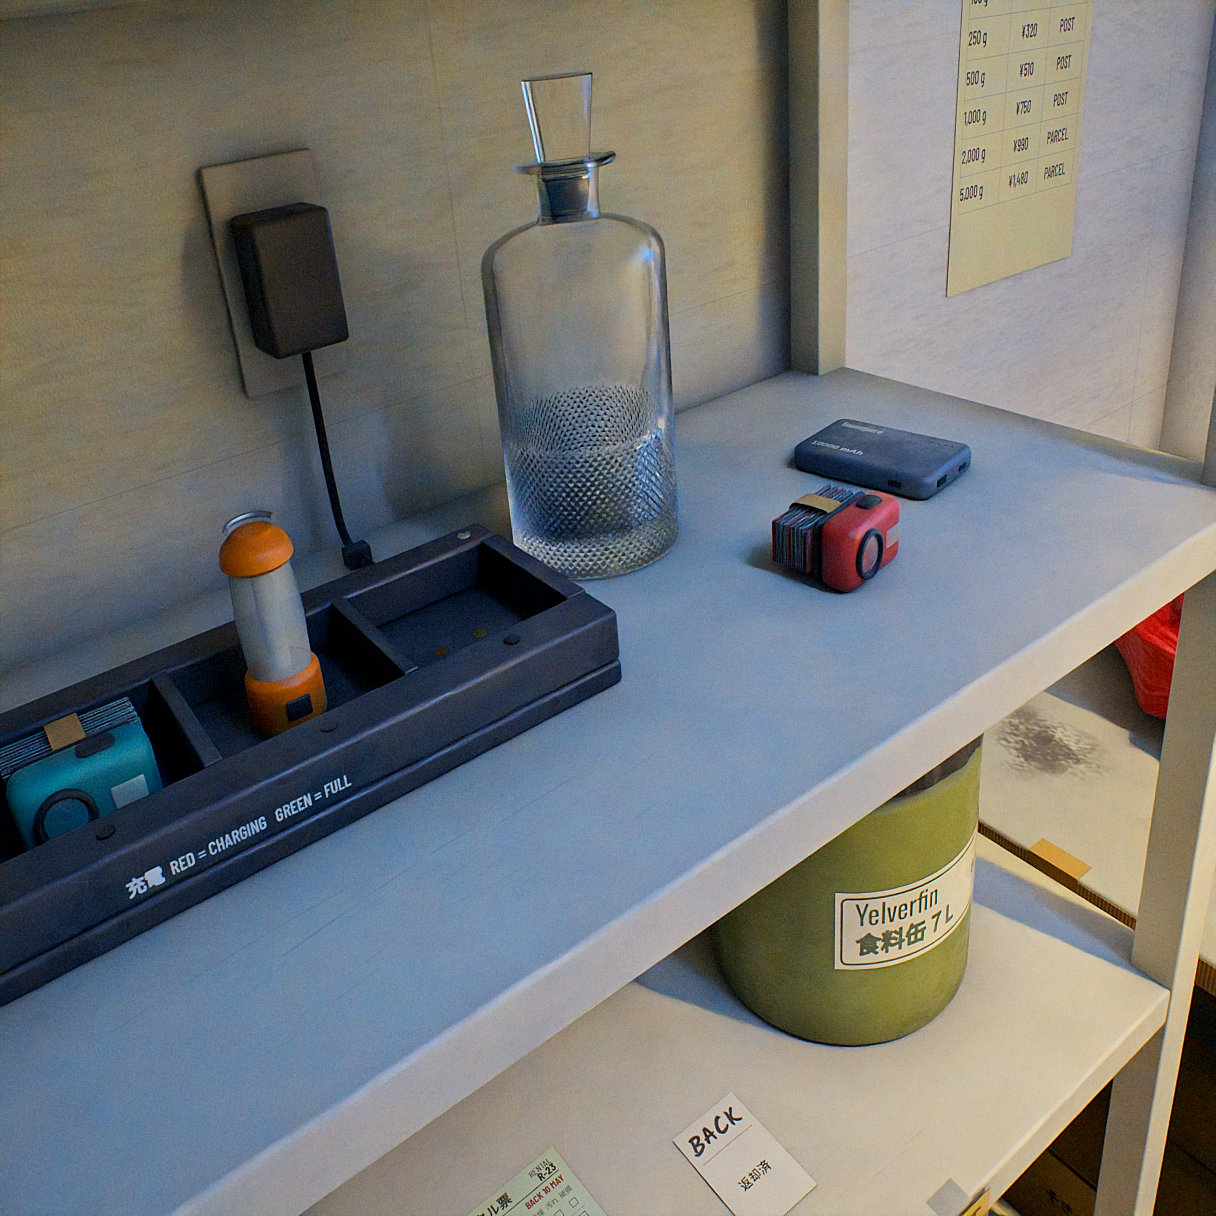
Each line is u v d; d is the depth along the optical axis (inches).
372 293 28.01
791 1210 27.05
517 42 28.49
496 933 16.16
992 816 39.03
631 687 21.41
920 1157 27.88
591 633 20.68
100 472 25.26
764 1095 29.87
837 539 23.10
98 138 23.36
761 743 19.43
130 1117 14.07
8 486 24.18
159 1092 14.35
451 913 16.61
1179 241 51.07
